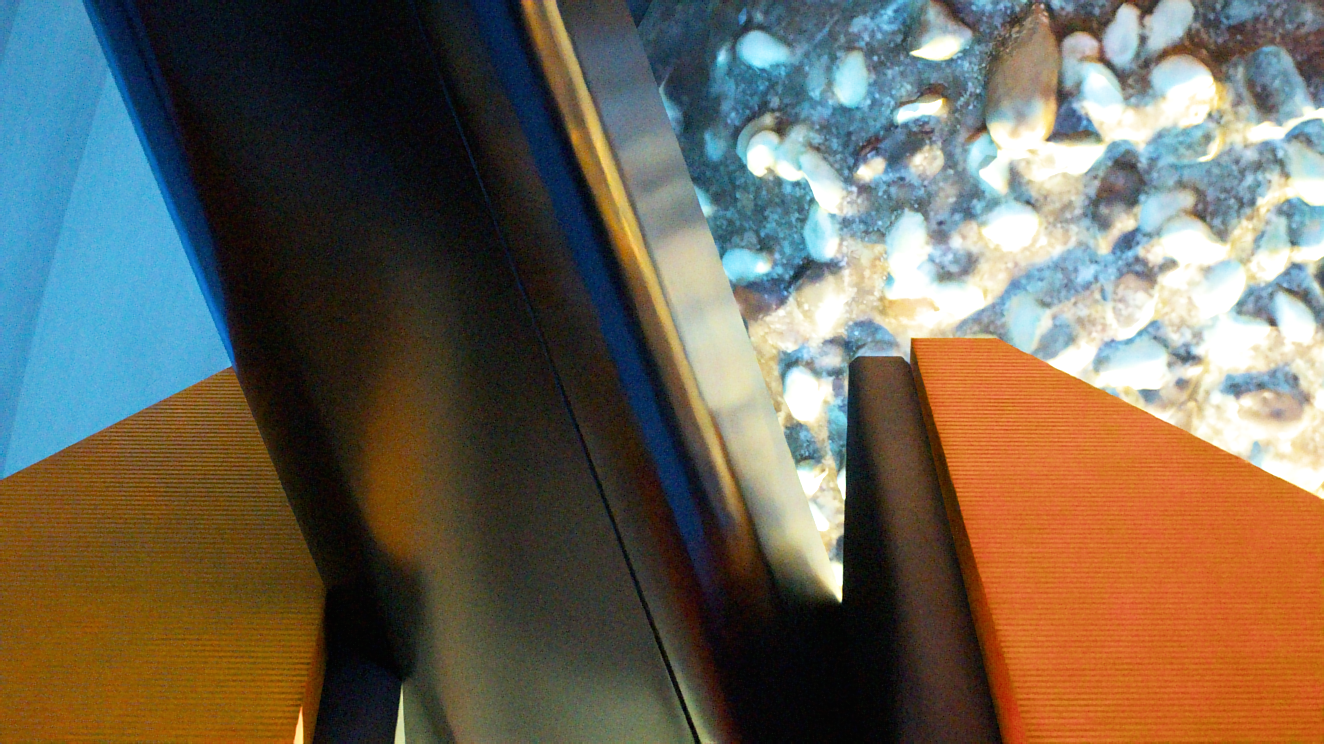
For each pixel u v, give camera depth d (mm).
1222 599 92
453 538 89
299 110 85
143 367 285
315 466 89
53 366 285
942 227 234
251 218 86
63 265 278
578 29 90
